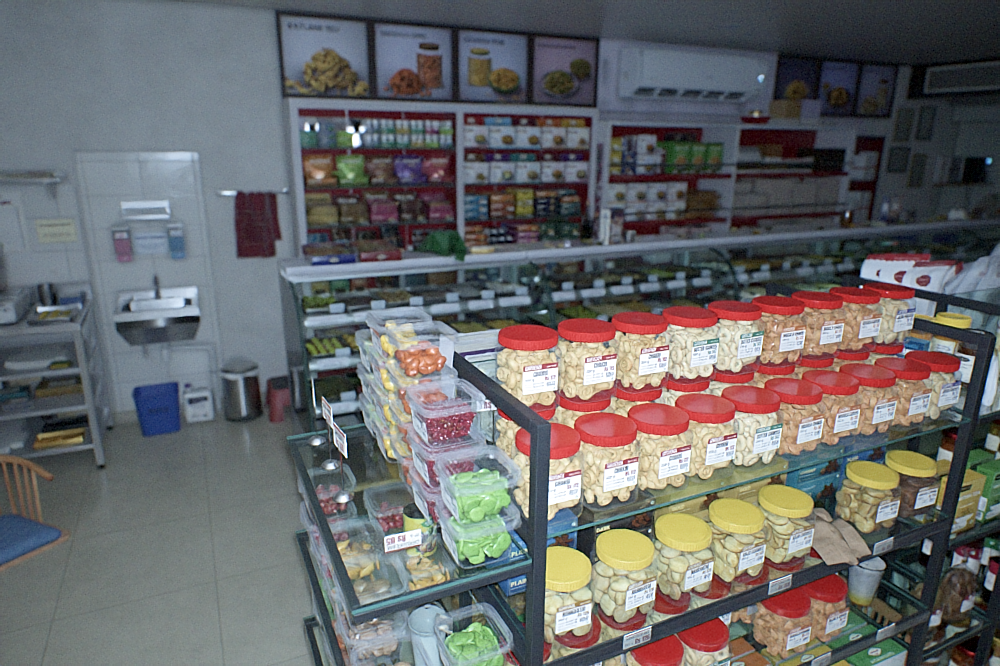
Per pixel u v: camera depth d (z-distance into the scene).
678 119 5.640
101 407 4.259
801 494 1.447
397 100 4.565
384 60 4.472
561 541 1.347
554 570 1.184
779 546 1.406
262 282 4.522
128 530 3.209
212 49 4.036
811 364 1.526
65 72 3.757
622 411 1.337
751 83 5.561
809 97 6.194
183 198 4.176
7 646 2.472
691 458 1.246
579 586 1.162
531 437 1.037
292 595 2.763
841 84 6.324
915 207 7.296
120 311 3.887
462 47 4.676
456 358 1.324
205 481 3.673
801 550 1.435
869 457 1.738
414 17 4.361
